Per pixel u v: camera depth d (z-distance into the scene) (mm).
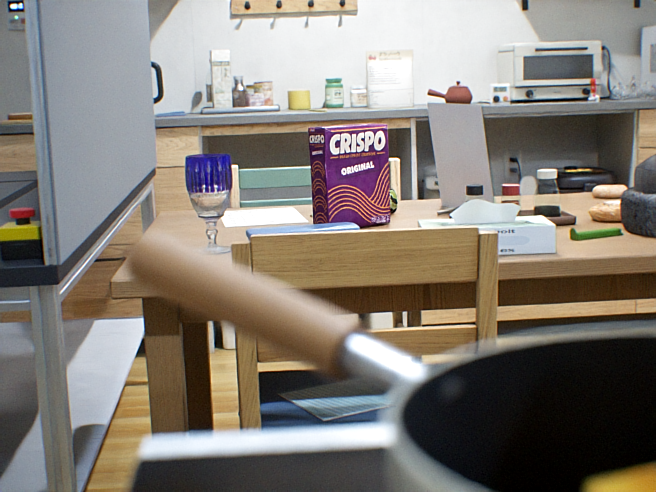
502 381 351
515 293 1781
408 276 1585
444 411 332
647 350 362
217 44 4035
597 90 3841
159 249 412
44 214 1585
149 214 3338
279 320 368
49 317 1623
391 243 1567
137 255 416
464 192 2284
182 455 462
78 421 2388
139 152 2829
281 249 1562
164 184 3668
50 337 1628
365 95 4008
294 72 4073
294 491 418
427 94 3800
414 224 2140
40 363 1634
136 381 3481
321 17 4043
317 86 4088
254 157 4108
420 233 1564
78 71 1852
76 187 1775
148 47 3239
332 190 2057
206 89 3956
